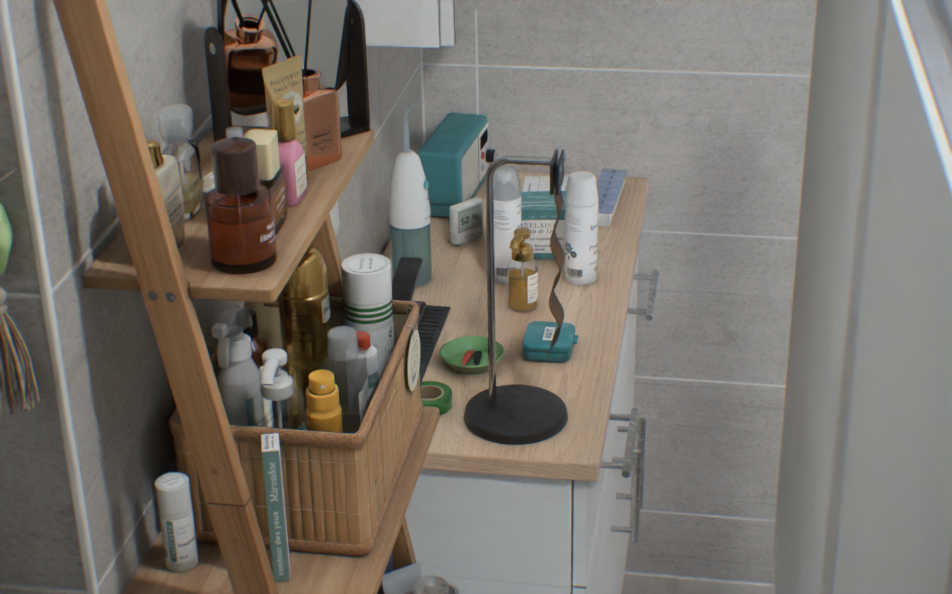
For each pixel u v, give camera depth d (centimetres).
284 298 161.3
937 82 86.1
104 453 142.5
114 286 134.2
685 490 304.6
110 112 125.4
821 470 135.0
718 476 301.8
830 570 122.4
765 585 310.7
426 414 175.9
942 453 71.5
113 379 143.6
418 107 275.9
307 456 148.1
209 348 170.2
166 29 151.9
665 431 299.6
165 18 151.4
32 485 137.7
